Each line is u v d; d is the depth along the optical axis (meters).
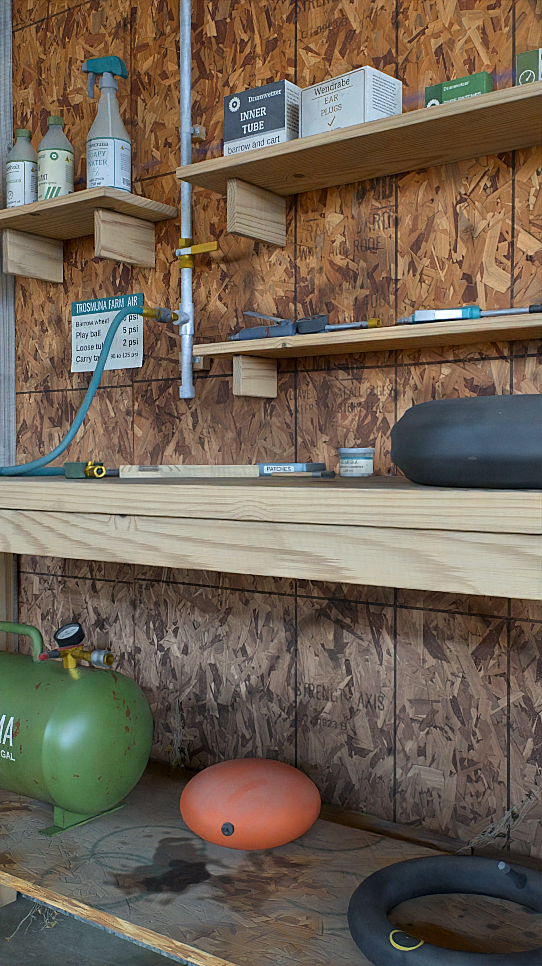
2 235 2.009
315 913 1.223
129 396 1.957
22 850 1.420
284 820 1.360
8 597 1.969
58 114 2.060
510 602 1.484
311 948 1.136
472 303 1.508
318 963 1.102
